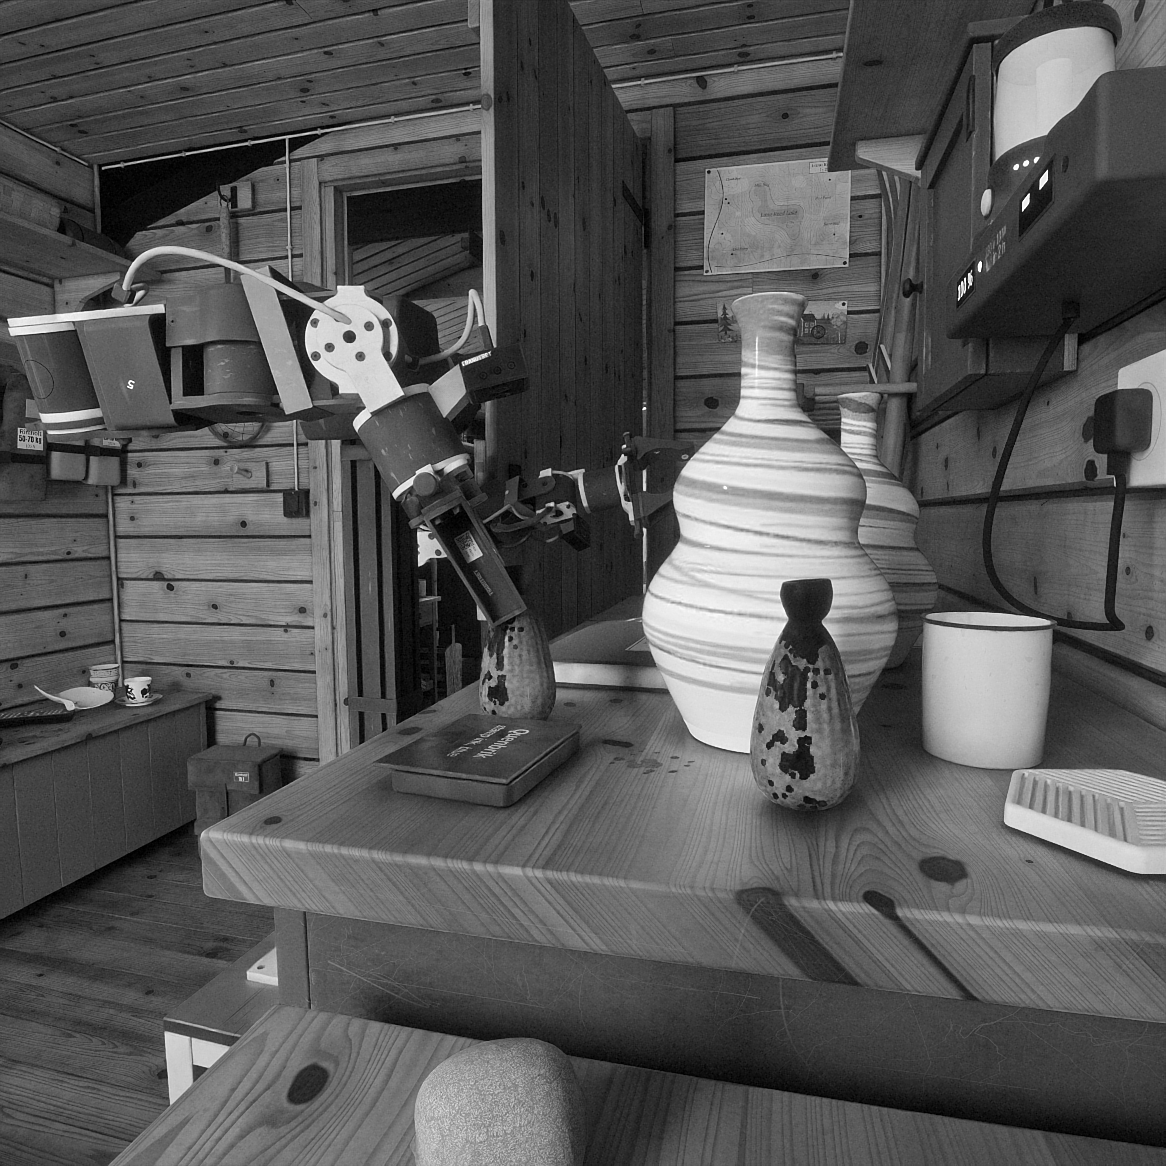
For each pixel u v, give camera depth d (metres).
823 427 1.827
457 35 1.753
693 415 1.973
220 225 2.192
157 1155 0.229
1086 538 0.648
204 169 2.329
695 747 0.452
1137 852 0.280
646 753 0.442
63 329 0.483
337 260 2.201
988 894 0.272
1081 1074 0.269
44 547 2.229
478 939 0.324
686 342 1.963
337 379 0.456
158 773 2.163
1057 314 0.554
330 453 2.241
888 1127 0.239
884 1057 0.286
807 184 1.858
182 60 1.827
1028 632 0.397
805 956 0.270
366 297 0.456
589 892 0.289
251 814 0.351
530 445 1.258
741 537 0.423
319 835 0.328
